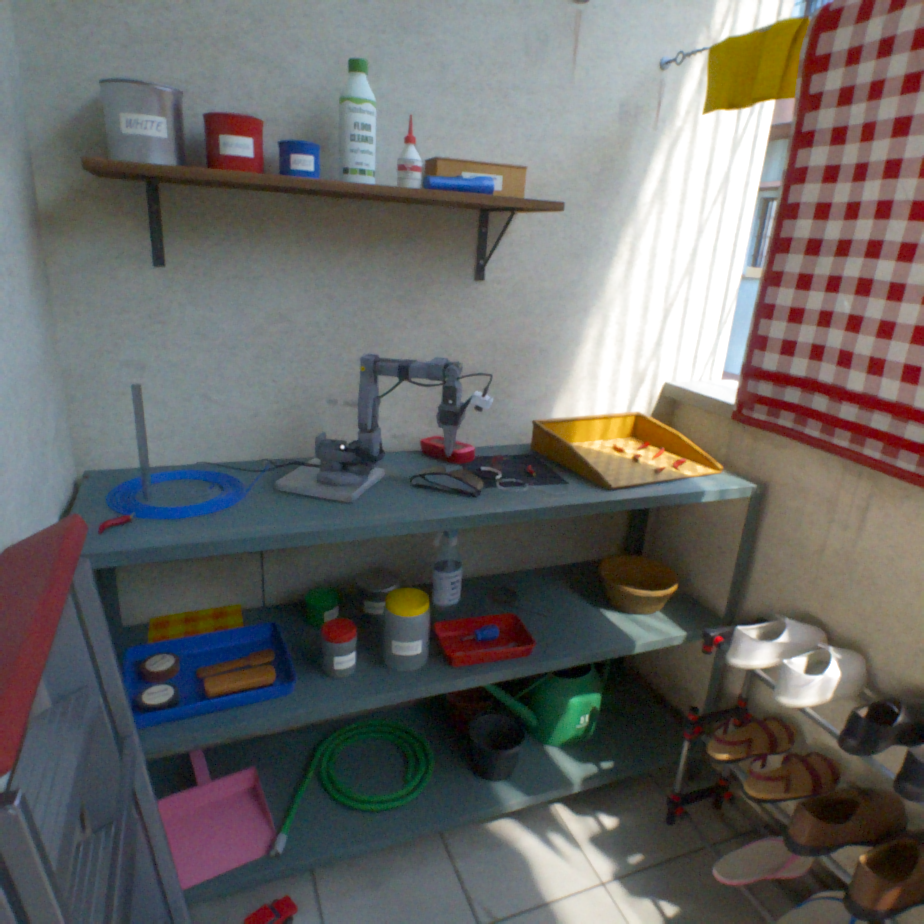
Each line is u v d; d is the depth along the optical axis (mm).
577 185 1523
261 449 1452
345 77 1274
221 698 1189
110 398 1306
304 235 1340
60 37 1098
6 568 746
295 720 1223
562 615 1594
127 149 1071
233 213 1279
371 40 1269
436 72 1331
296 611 1540
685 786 1723
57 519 1135
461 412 1190
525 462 1523
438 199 1219
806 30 1181
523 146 1446
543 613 1597
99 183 1184
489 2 1325
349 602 1592
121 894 726
